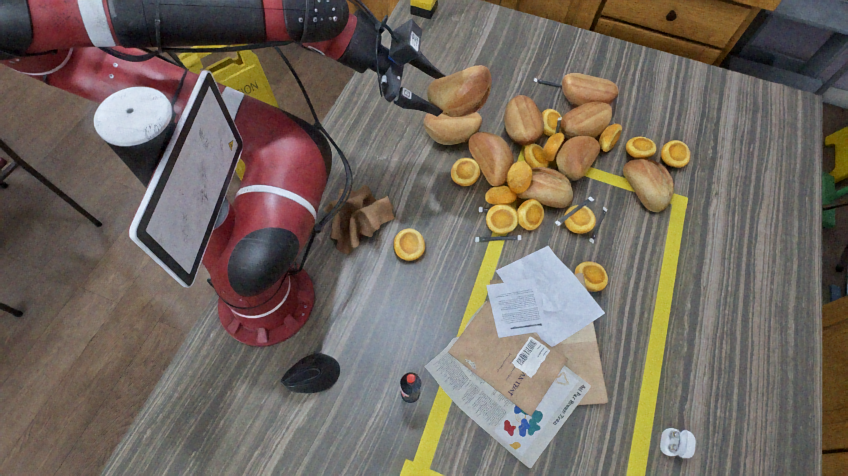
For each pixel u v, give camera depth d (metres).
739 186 1.261
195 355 1.019
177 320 1.822
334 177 1.236
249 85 1.787
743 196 1.247
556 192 1.149
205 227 0.689
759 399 1.012
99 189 2.075
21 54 0.599
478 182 1.242
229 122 0.722
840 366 1.227
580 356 1.028
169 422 0.958
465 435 0.963
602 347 1.053
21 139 2.183
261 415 0.969
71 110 2.268
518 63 1.443
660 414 0.992
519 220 1.151
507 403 0.989
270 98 1.881
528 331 1.055
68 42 0.600
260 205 0.750
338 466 0.931
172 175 0.588
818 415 1.001
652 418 0.988
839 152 2.201
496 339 1.046
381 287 1.102
